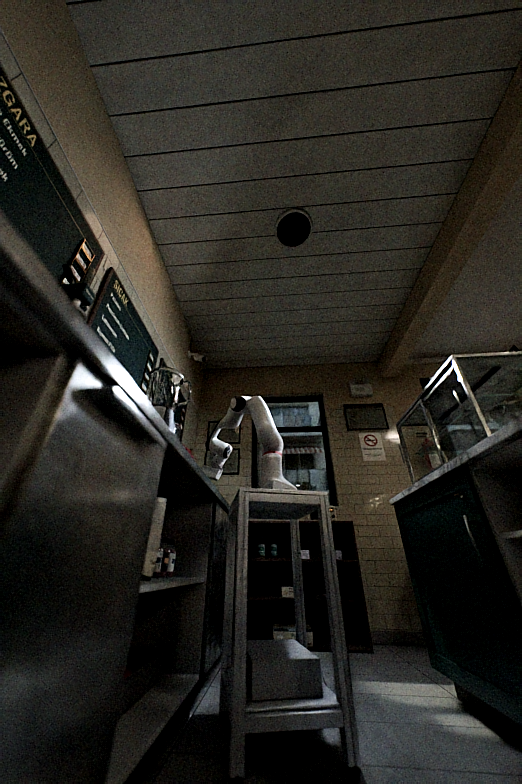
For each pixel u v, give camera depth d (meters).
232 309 3.007
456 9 1.386
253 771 0.844
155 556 0.911
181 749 0.942
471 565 1.111
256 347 3.519
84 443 0.517
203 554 1.481
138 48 1.501
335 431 3.285
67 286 0.961
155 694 1.042
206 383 3.792
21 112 1.082
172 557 1.370
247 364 3.814
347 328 3.224
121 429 0.644
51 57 1.276
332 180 2.001
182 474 1.119
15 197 1.044
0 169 0.989
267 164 1.925
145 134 1.799
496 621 0.991
